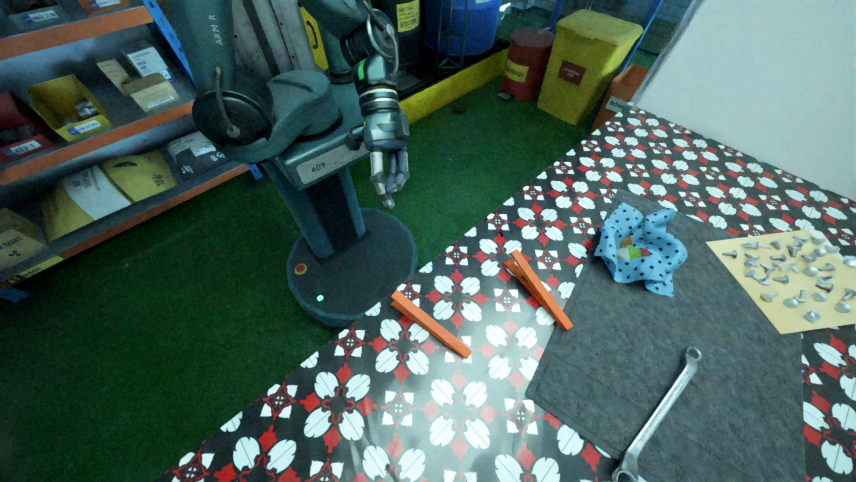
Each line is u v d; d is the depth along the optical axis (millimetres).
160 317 1275
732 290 509
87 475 971
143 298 1325
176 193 1516
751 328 471
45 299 1323
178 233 1531
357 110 634
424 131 2020
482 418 405
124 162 1488
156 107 1272
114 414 1069
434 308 495
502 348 458
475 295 509
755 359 445
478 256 553
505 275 531
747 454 379
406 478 369
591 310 489
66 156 1143
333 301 1059
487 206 1634
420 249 1473
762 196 639
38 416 1066
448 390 425
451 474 371
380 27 393
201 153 1570
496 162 1840
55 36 956
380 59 403
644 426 388
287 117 494
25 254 1281
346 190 974
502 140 1964
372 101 414
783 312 483
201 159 1569
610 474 371
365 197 1673
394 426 400
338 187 941
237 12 516
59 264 1426
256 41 560
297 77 551
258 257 1447
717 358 445
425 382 431
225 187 1719
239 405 1085
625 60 1888
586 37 1650
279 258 1444
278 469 374
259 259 1441
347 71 692
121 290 1348
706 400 414
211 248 1478
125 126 1208
